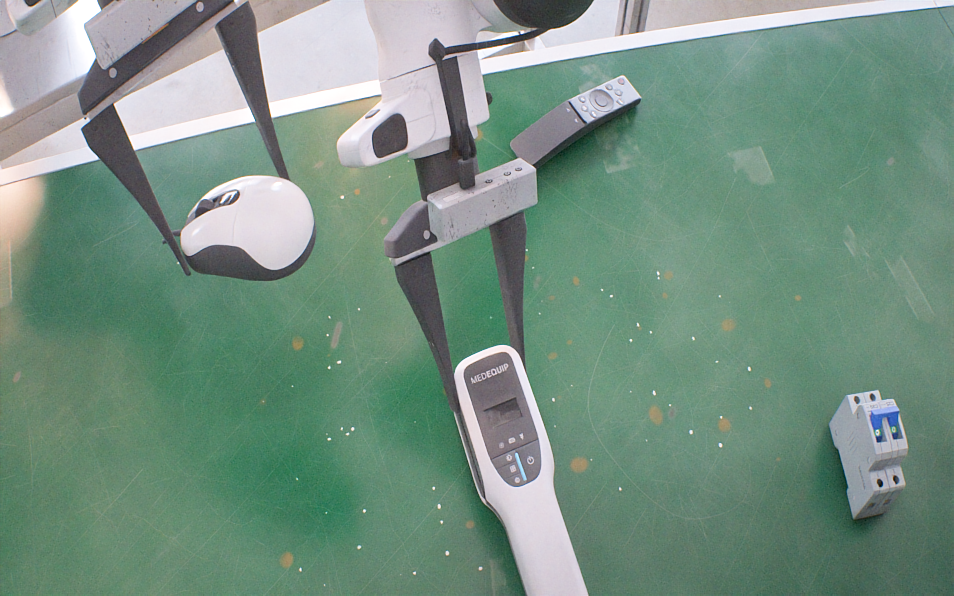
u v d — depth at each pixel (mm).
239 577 704
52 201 887
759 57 1004
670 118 952
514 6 612
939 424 776
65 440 757
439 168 692
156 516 727
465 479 750
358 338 814
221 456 755
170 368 795
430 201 651
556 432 772
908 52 1022
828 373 803
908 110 973
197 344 808
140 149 921
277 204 600
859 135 950
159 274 845
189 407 777
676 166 919
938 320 833
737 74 989
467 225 653
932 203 906
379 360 804
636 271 855
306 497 739
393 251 691
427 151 687
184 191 894
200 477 745
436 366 802
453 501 741
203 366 797
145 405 777
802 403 787
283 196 605
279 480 746
